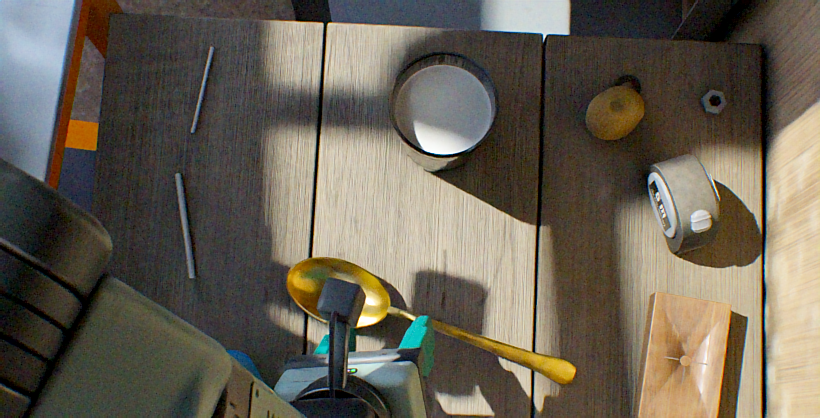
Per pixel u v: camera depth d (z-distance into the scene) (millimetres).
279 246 987
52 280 423
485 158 1000
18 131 968
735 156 1000
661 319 953
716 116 1006
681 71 1013
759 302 979
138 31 1019
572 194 995
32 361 425
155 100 1008
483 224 991
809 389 871
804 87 915
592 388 967
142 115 1006
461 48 1017
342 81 1012
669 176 934
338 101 1009
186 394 492
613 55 1015
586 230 989
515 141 1003
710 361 947
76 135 1578
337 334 770
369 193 995
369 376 802
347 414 748
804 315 890
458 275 983
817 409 852
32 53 979
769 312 977
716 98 1006
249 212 992
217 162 999
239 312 978
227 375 509
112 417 468
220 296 980
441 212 992
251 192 995
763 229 1004
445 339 974
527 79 1012
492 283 982
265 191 995
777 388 946
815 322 865
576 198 994
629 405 965
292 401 769
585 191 995
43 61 978
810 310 877
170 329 483
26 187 412
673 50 1016
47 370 444
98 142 1002
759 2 1049
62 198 422
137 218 991
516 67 1014
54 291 424
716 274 983
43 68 977
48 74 976
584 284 982
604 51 1016
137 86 1010
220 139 1003
